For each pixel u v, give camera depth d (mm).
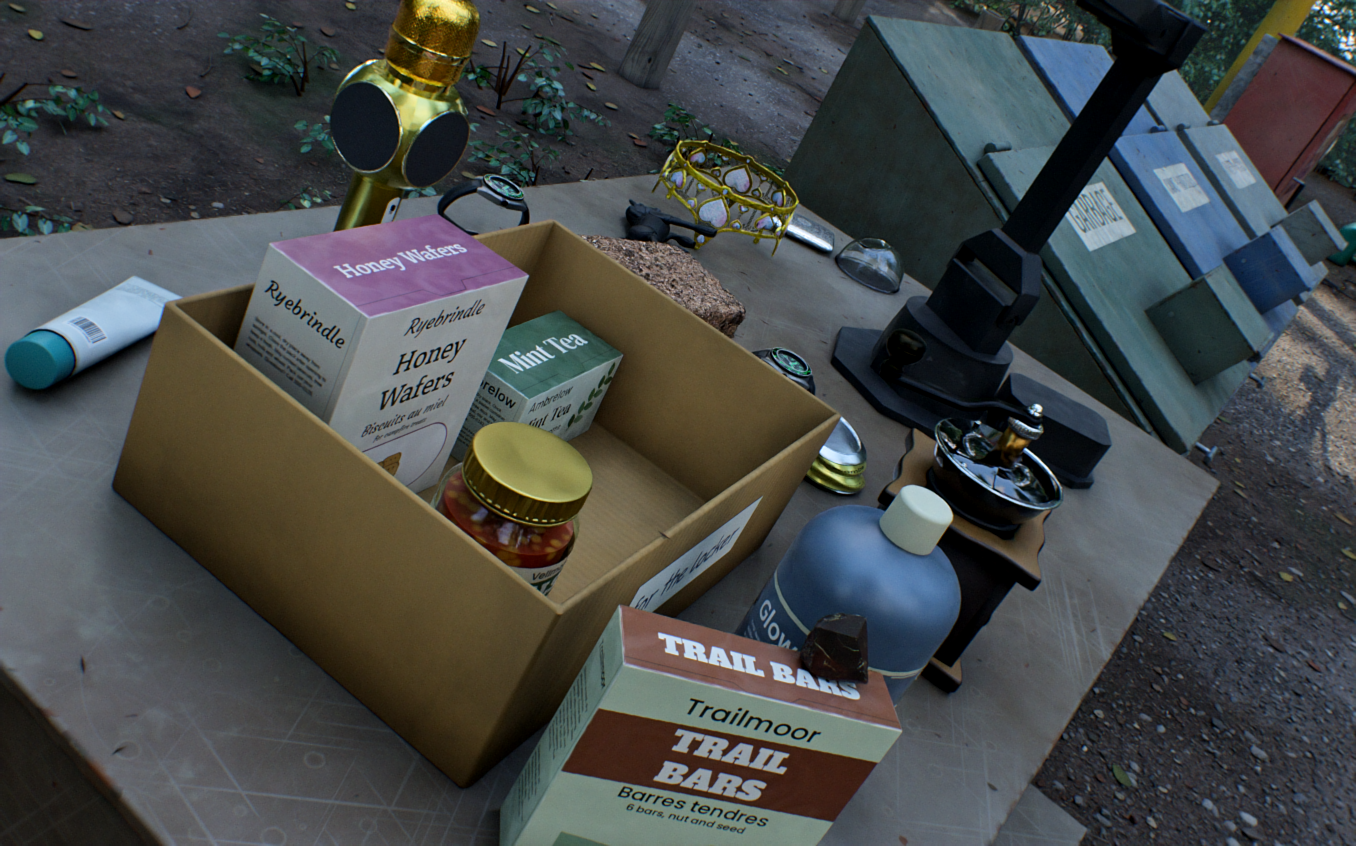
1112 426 1484
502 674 597
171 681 610
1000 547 841
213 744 590
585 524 856
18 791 618
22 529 649
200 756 582
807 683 574
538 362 861
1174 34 1084
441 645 611
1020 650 972
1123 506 1297
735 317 1104
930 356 1241
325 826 579
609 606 642
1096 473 1340
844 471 1043
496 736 613
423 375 713
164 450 671
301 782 594
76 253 876
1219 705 3018
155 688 603
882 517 672
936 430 869
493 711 606
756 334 1263
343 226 901
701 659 556
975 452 864
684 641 562
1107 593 1116
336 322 640
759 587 891
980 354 1247
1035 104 2104
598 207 1367
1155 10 1046
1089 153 1174
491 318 740
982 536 843
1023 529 879
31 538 647
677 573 733
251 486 646
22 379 727
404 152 842
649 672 536
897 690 678
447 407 765
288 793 585
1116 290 1778
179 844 541
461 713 616
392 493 602
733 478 928
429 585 605
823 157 1790
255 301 663
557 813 579
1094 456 1271
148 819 545
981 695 897
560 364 872
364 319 630
